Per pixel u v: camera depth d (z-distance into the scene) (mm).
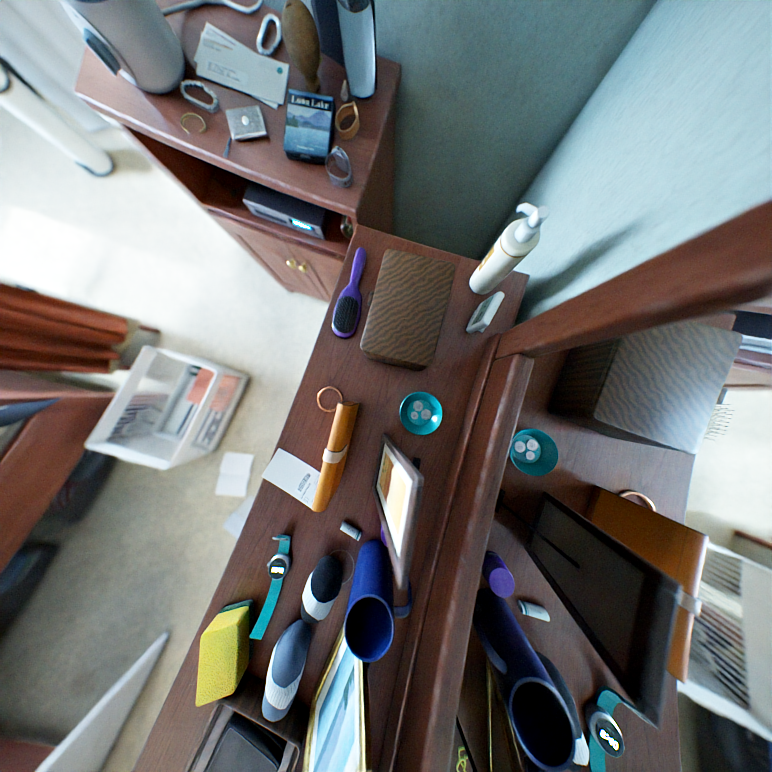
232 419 1237
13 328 876
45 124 1207
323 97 506
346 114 511
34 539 1199
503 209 762
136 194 1370
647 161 293
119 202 1366
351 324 382
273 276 1098
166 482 1211
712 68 273
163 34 489
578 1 440
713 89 260
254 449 1218
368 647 274
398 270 325
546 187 553
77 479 1164
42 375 1276
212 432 1198
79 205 1364
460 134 618
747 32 259
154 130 523
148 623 1152
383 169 629
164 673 1133
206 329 1290
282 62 531
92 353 1020
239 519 1170
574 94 517
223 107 524
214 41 532
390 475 297
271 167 512
